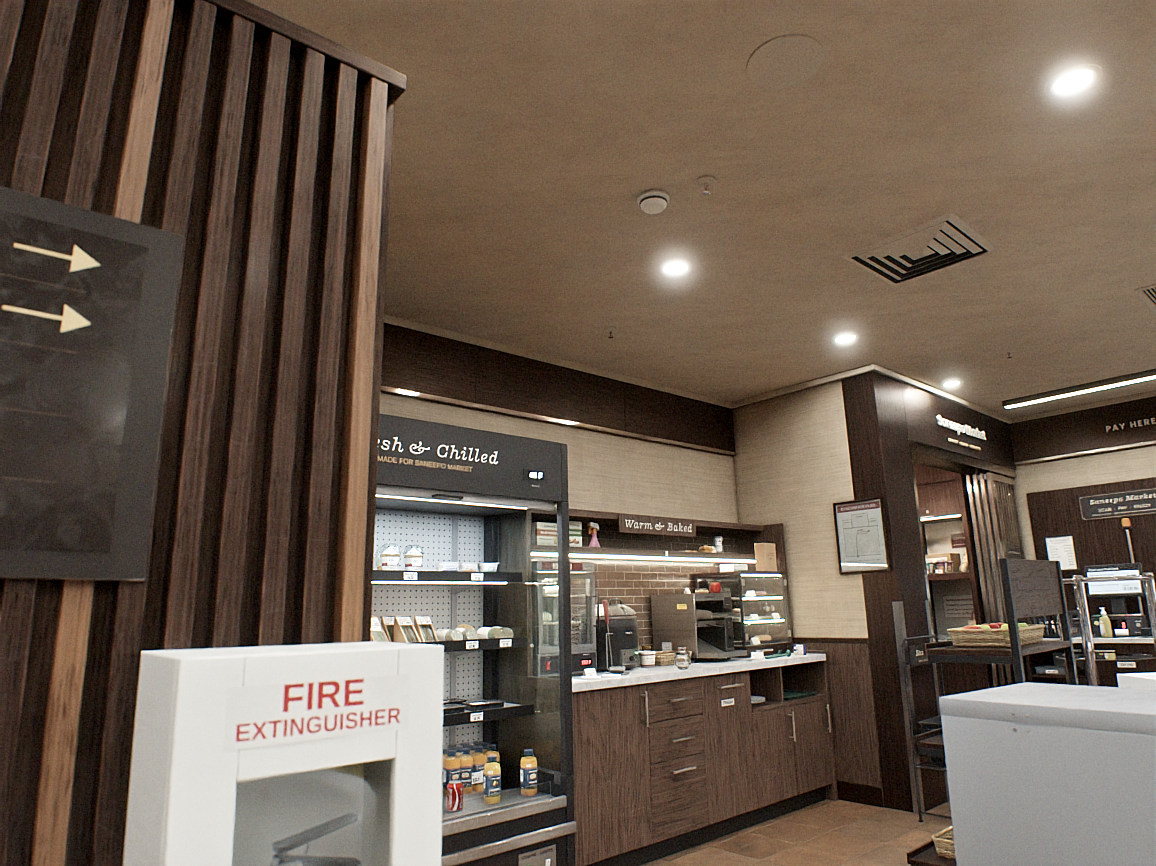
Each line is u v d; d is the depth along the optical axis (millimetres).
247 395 966
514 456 3258
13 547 756
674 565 4896
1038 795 954
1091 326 4194
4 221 804
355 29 1921
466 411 4053
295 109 1120
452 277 3404
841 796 4551
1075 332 4287
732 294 3667
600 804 3349
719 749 3939
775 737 4271
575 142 2431
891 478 4695
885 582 4541
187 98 985
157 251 909
